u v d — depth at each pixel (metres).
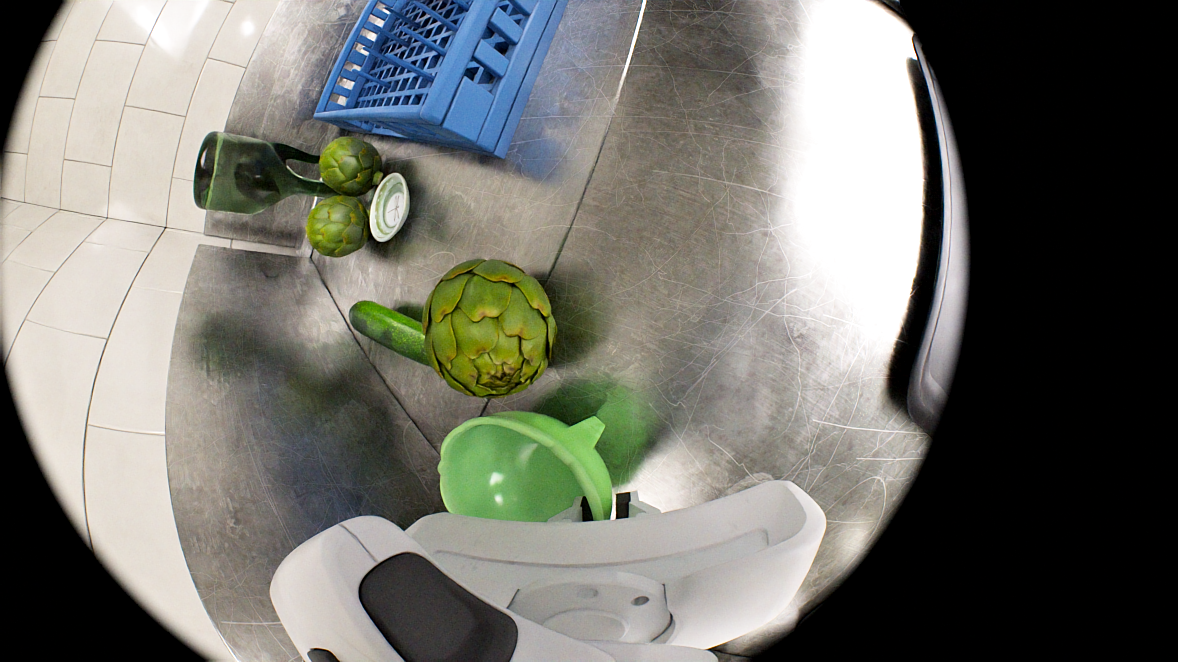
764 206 0.131
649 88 0.190
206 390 0.214
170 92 0.357
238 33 0.413
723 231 0.151
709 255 0.157
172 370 0.200
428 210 0.360
